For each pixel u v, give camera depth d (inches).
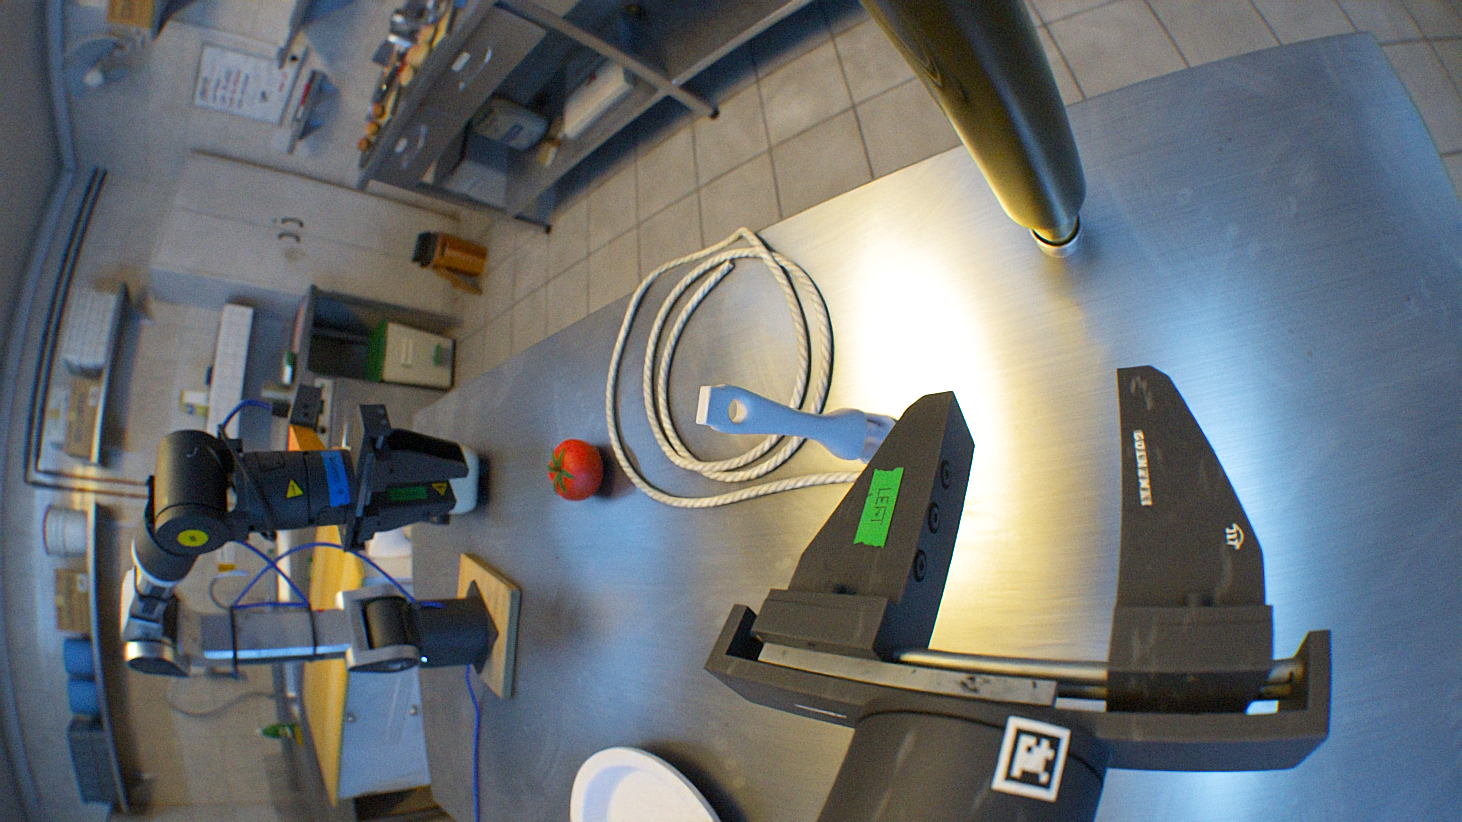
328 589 52.08
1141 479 3.87
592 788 18.91
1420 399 3.85
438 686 31.83
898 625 4.80
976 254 12.28
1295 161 6.05
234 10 55.67
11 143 40.48
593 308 84.45
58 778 50.53
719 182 68.26
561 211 95.08
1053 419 10.74
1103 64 34.59
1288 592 6.26
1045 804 2.60
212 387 87.13
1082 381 10.30
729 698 16.27
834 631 4.79
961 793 2.83
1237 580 2.72
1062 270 10.70
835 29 56.66
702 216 69.84
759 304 17.07
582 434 22.84
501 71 56.93
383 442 14.97
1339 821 3.44
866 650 4.50
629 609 19.85
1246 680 2.22
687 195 72.37
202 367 95.74
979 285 12.21
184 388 92.19
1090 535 9.86
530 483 25.36
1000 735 2.97
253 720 89.65
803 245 16.07
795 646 5.22
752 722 15.55
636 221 79.39
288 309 105.09
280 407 15.30
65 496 68.43
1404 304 4.11
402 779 62.50
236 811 76.98
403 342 111.66
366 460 14.54
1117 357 9.72
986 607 11.37
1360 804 3.11
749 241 17.57
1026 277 11.35
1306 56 5.03
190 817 67.64
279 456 13.55
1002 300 11.77
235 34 60.04
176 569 12.27
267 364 107.23
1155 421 4.08
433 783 32.49
